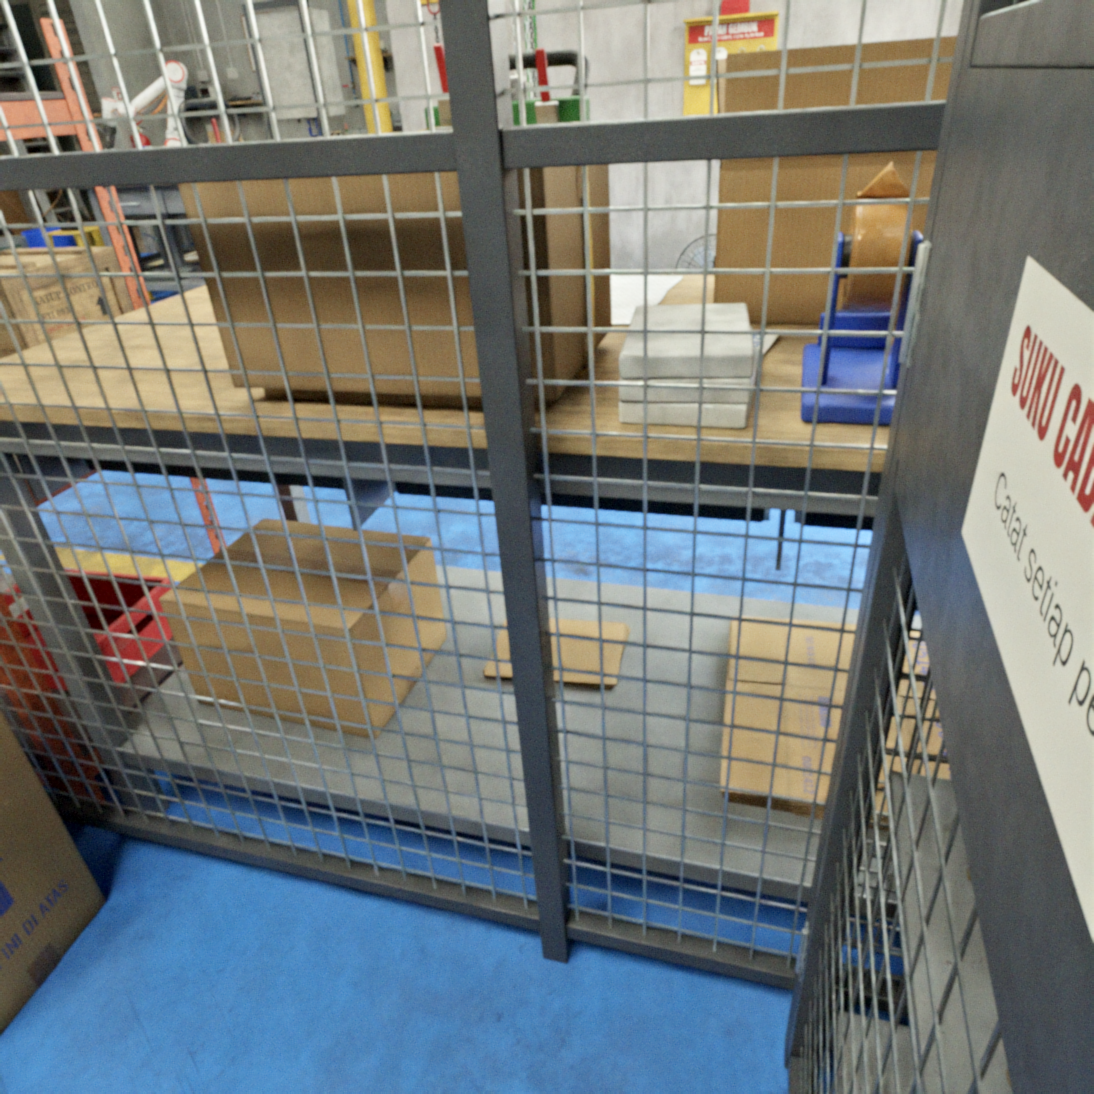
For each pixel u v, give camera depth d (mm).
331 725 1375
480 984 1178
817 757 1215
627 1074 1059
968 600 335
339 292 825
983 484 327
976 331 366
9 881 1153
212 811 1502
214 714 1441
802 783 1172
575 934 1158
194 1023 1154
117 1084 1088
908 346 548
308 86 5232
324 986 1190
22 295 3441
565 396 895
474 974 1192
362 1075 1078
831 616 1580
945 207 473
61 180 760
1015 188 322
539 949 1220
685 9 3798
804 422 786
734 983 1155
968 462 358
